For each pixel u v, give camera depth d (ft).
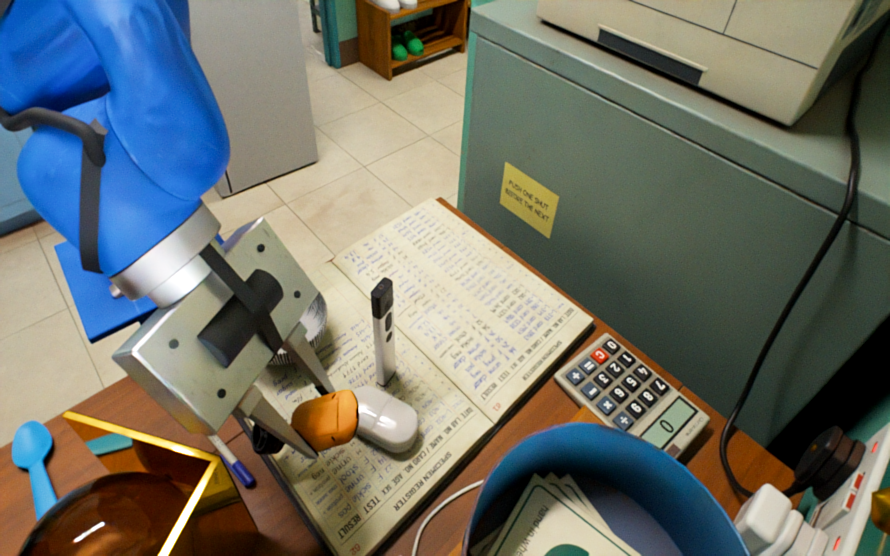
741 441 1.854
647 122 1.899
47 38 0.989
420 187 7.072
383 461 1.679
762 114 1.708
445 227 2.514
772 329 1.752
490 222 2.884
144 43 0.963
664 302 2.179
